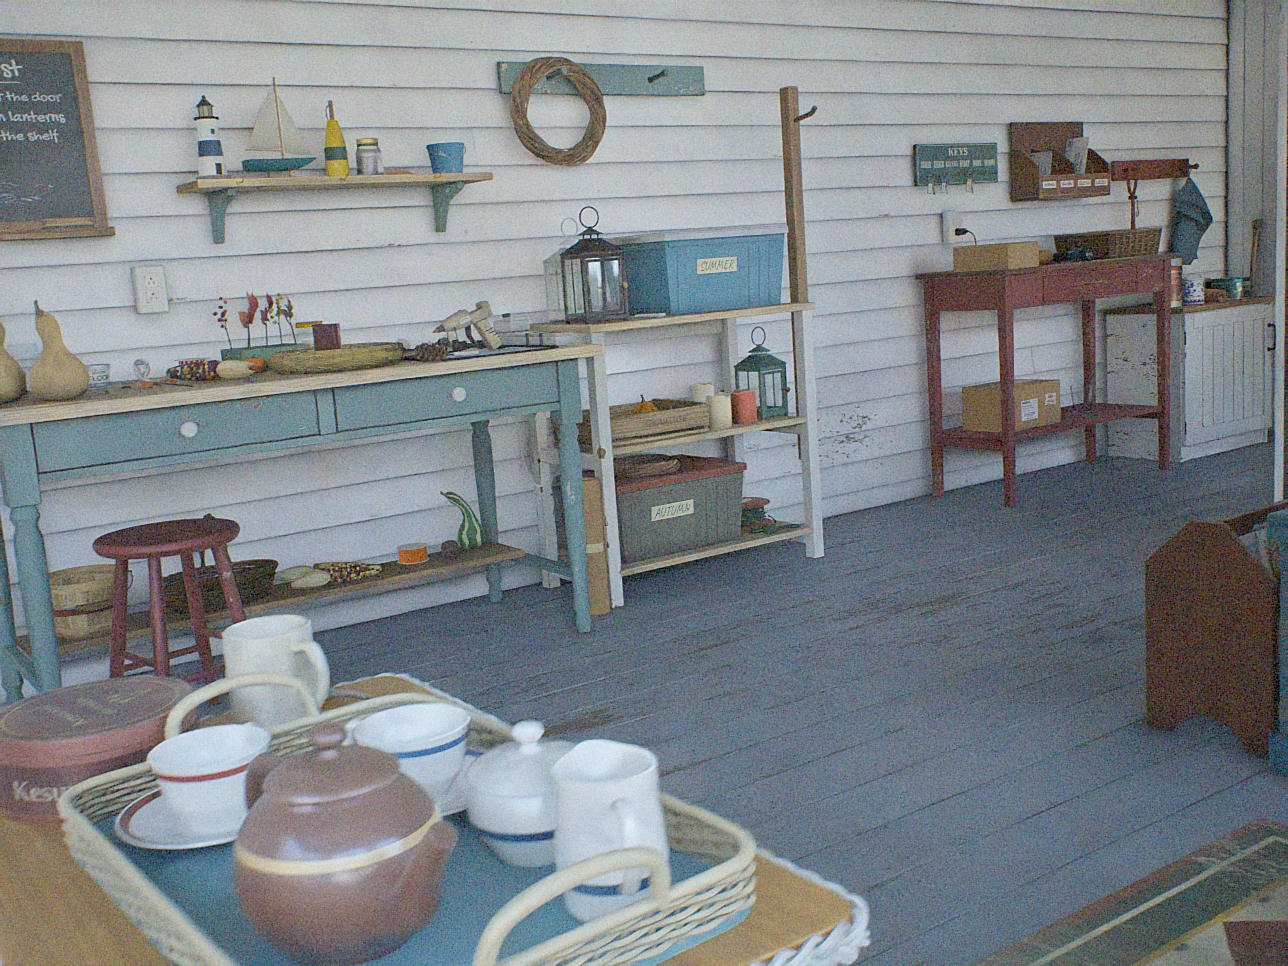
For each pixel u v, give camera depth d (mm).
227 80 3484
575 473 3495
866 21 4720
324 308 3698
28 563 2761
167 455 2916
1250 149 5917
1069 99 5385
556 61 3955
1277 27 5742
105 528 3429
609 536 3777
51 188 3257
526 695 3089
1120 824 2206
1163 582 2544
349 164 3691
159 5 3383
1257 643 2412
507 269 4003
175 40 3415
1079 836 2173
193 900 899
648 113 4239
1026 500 4901
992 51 5100
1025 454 5423
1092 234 5003
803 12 4559
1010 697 2844
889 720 2758
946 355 5109
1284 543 2291
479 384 3311
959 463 5211
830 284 4756
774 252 4081
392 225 3788
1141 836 2158
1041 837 2179
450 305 3911
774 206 4570
